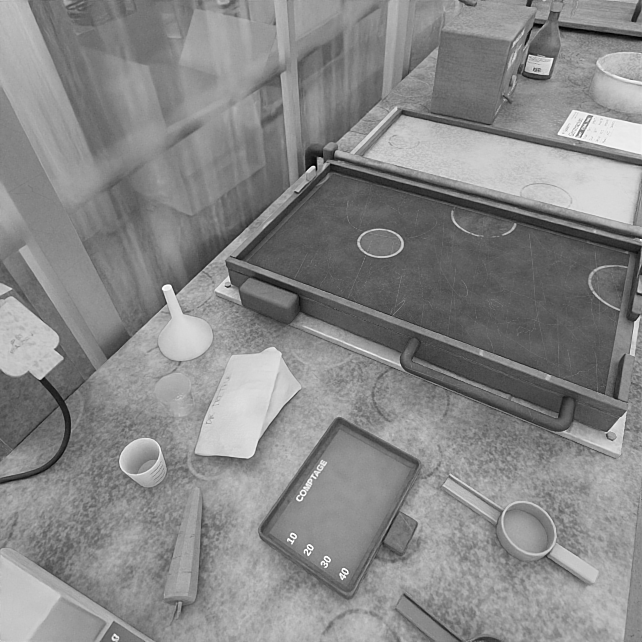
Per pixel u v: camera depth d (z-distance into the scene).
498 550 0.507
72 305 0.636
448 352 0.623
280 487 0.558
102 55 1.974
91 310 0.660
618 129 1.120
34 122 1.866
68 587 0.455
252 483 0.562
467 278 0.714
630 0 1.753
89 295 0.647
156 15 2.434
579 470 0.564
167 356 0.687
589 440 0.577
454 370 0.640
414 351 0.624
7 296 0.466
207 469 0.575
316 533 0.518
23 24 1.711
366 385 0.652
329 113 3.165
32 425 0.614
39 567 0.469
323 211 0.837
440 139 1.084
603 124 1.138
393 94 1.279
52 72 1.860
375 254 0.756
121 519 0.537
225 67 2.513
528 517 0.527
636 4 1.663
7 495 0.559
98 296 0.662
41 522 0.537
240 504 0.546
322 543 0.511
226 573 0.497
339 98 3.318
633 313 0.642
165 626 0.467
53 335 0.472
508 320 0.656
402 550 0.494
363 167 0.910
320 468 0.568
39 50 1.789
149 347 0.705
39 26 1.766
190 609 0.476
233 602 0.479
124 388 0.657
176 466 0.578
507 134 1.078
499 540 0.511
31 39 1.752
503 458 0.577
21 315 0.462
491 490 0.551
